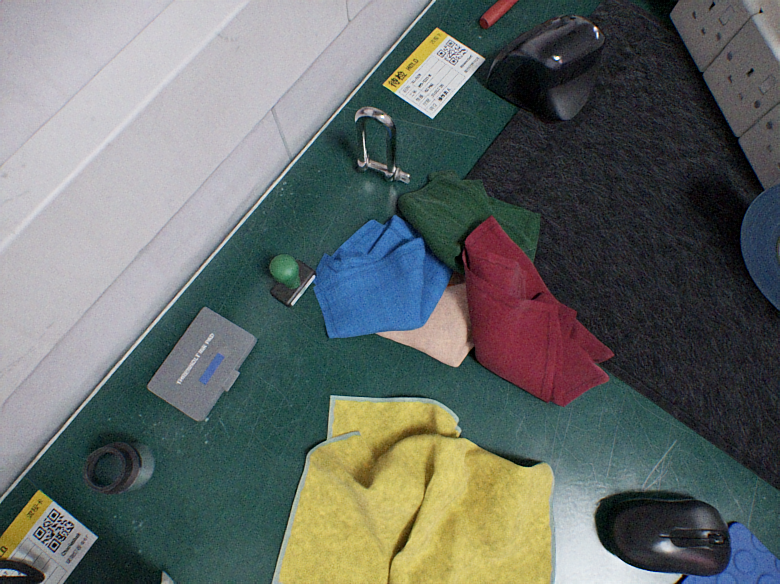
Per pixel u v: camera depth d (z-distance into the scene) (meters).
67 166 0.290
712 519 0.416
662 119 0.547
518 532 0.419
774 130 0.491
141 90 0.304
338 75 0.556
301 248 0.511
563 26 0.484
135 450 0.433
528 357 0.448
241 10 0.324
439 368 0.477
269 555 0.433
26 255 0.293
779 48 0.469
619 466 0.453
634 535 0.408
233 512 0.442
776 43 0.470
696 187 0.525
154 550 0.434
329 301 0.488
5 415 0.419
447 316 0.467
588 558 0.432
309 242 0.513
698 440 0.459
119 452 0.416
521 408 0.467
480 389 0.472
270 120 0.496
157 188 0.354
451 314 0.467
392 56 0.576
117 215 0.337
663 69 0.565
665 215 0.516
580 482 0.449
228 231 0.551
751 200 0.520
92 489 0.448
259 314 0.492
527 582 0.425
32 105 0.287
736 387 0.468
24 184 0.287
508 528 0.410
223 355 0.467
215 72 0.336
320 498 0.438
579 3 0.596
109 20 0.296
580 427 0.462
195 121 0.347
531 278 0.479
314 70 0.510
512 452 0.456
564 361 0.455
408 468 0.417
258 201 0.525
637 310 0.488
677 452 0.456
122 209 0.337
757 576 0.424
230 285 0.500
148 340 0.485
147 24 0.319
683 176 0.528
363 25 0.539
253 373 0.476
